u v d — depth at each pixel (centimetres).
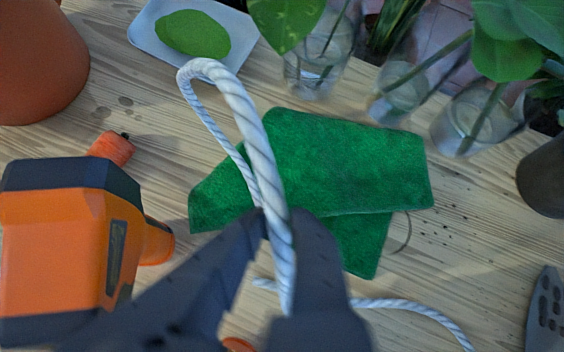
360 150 32.6
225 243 9.9
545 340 29.8
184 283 8.5
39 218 14.3
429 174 33.8
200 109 25.8
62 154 30.5
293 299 7.7
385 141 32.7
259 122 11.3
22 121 30.0
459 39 24.8
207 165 31.6
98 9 35.6
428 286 30.4
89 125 31.6
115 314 7.5
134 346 5.4
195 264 9.2
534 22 20.3
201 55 32.9
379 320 29.0
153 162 31.2
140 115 32.5
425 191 32.6
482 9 20.1
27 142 30.5
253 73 35.3
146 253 22.5
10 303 13.5
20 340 13.4
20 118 29.6
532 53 22.1
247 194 29.3
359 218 31.0
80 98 32.3
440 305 30.0
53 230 14.3
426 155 34.5
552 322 30.0
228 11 35.7
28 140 30.5
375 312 29.2
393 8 40.4
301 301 7.6
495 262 31.7
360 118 35.0
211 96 33.9
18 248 14.0
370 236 30.7
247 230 10.7
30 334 13.4
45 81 28.1
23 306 13.6
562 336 29.4
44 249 14.1
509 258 32.0
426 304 29.9
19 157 30.0
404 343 28.7
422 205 32.1
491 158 35.2
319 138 31.2
